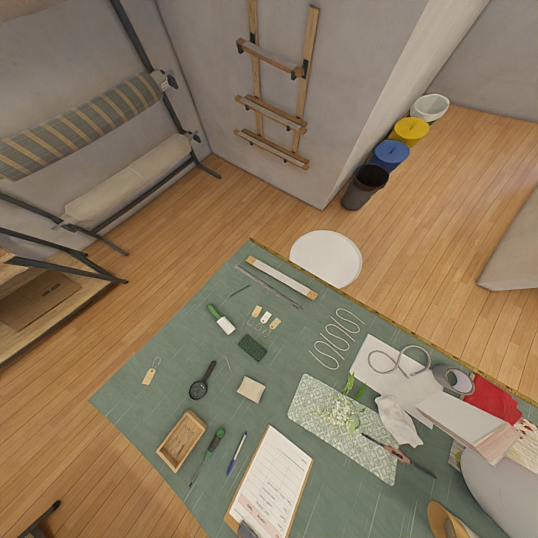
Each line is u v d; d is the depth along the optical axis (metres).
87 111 1.379
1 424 1.632
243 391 0.892
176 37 1.671
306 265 1.391
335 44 1.142
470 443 0.697
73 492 1.503
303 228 2.251
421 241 2.197
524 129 2.742
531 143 2.661
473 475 0.798
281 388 0.917
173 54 1.786
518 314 1.932
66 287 1.780
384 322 1.027
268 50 1.341
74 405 1.654
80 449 1.568
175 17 1.564
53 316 1.708
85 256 2.092
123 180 1.744
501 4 2.354
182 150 1.968
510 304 1.963
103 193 1.692
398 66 1.132
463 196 2.408
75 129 1.361
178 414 0.884
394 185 2.476
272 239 2.196
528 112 2.737
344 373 0.942
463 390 0.895
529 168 2.531
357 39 1.086
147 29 1.606
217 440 0.831
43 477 1.532
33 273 1.838
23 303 1.734
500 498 0.727
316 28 1.135
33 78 1.353
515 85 2.632
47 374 1.729
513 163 2.563
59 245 1.865
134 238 2.182
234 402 0.898
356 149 1.630
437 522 0.759
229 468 0.822
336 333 1.004
